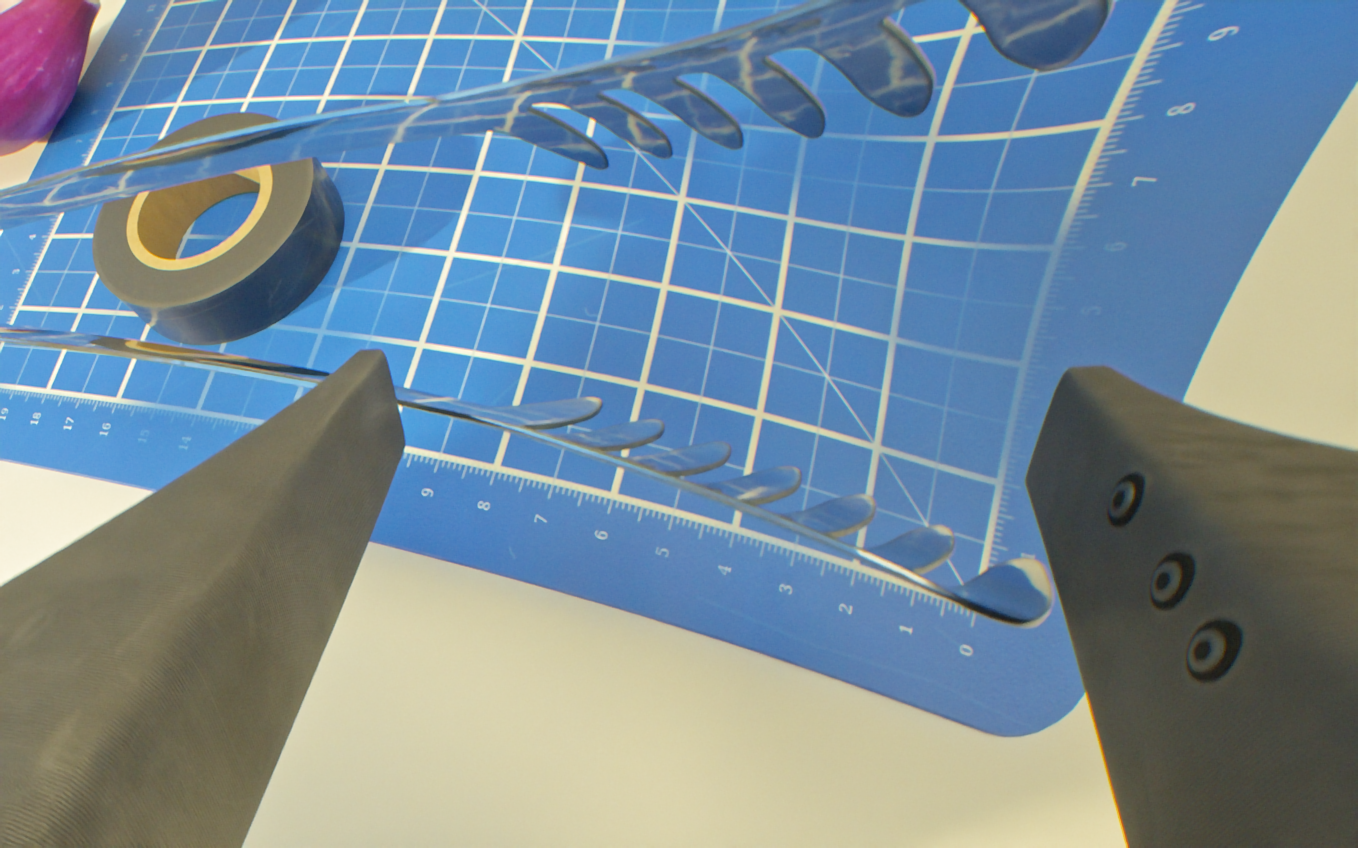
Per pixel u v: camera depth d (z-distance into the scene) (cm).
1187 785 5.3
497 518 19.1
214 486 9.9
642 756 17.1
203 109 25.5
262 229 21.1
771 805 15.7
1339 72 12.4
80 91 28.6
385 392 11.7
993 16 7.0
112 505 24.7
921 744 14.2
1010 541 13.5
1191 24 13.3
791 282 16.3
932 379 14.5
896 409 14.9
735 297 16.9
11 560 26.1
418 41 22.0
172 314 22.4
